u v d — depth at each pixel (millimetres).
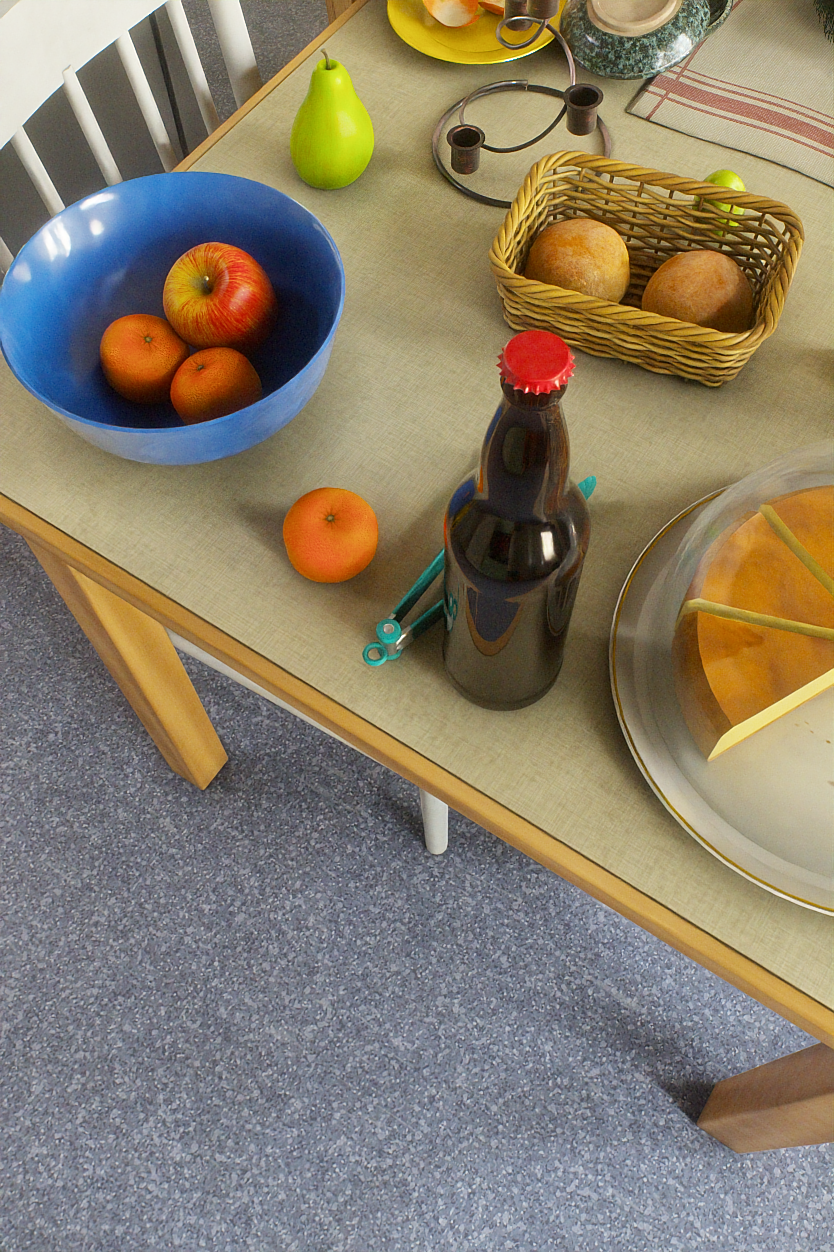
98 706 1498
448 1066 1275
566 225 796
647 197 884
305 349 780
